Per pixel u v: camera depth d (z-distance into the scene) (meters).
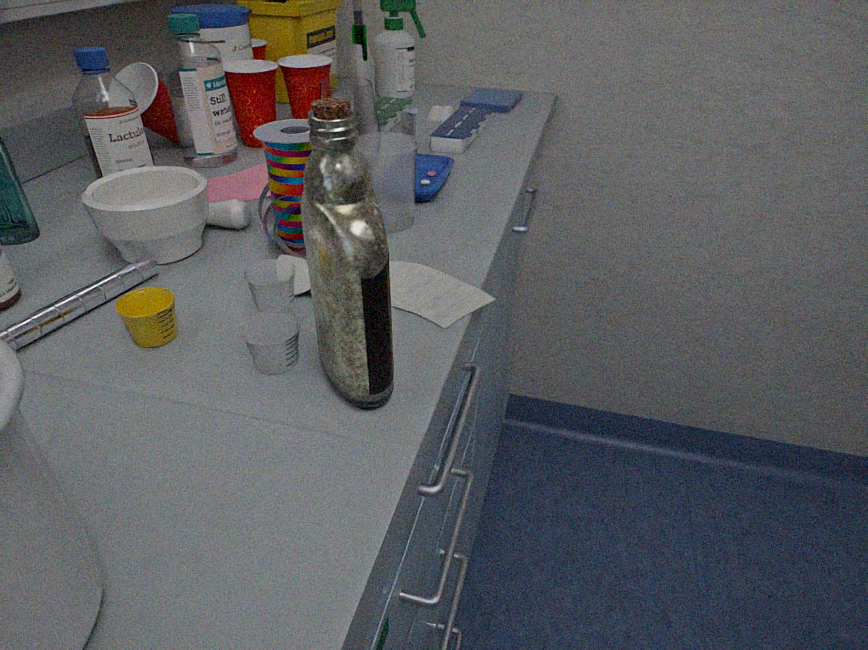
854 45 1.017
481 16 1.140
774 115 1.106
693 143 1.168
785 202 1.184
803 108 1.088
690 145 1.171
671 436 1.574
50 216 0.668
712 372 1.439
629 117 1.172
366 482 0.359
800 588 1.276
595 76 1.147
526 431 1.657
